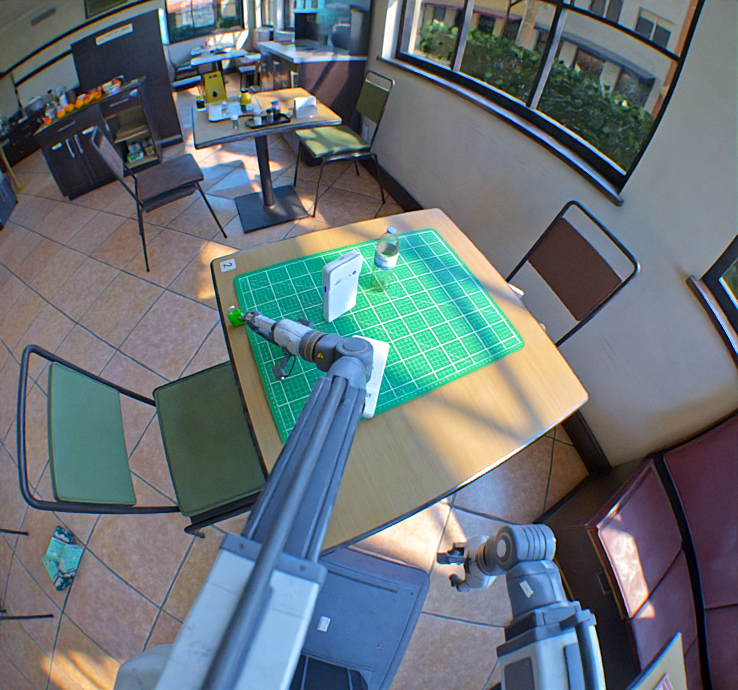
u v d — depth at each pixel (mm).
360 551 877
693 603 417
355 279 620
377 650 643
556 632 180
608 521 706
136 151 2268
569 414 600
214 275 736
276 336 543
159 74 1937
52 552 755
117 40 1399
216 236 1851
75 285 1587
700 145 393
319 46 1950
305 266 763
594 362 1088
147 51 1674
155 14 1382
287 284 729
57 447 409
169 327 1472
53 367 481
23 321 1409
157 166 1514
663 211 628
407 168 1893
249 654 136
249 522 233
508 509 1117
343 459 311
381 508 489
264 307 689
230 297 702
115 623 707
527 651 180
